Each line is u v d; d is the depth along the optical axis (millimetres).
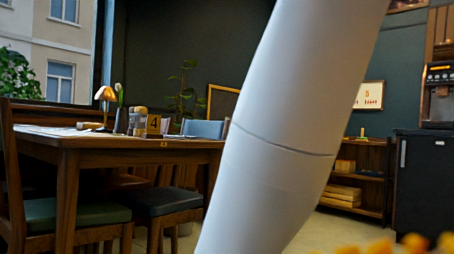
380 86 3360
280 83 233
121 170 2508
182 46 2860
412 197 2516
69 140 1048
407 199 2540
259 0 3558
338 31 218
